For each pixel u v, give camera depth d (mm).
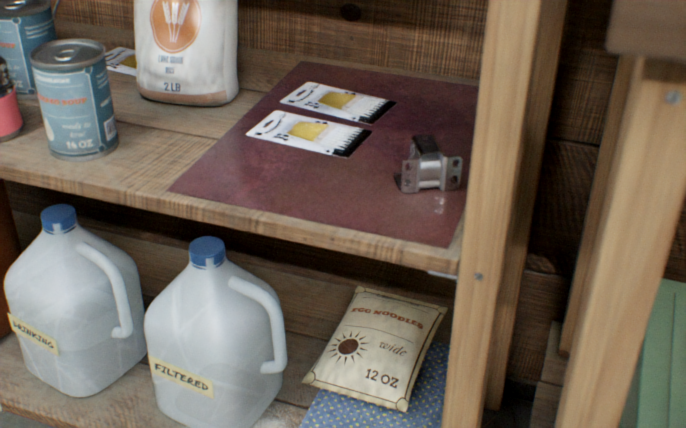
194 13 923
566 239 1141
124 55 1118
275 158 865
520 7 575
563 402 588
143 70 954
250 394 1112
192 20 924
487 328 737
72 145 846
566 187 1099
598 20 971
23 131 917
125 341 1115
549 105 1003
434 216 769
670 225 460
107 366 1099
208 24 927
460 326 747
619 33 386
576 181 1089
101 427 1059
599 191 976
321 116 954
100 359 1082
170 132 918
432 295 1277
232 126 933
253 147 886
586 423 559
